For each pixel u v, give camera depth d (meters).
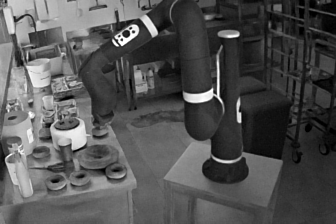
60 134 1.900
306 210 2.047
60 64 3.155
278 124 2.330
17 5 4.436
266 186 1.213
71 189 1.626
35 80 2.995
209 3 4.263
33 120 2.430
